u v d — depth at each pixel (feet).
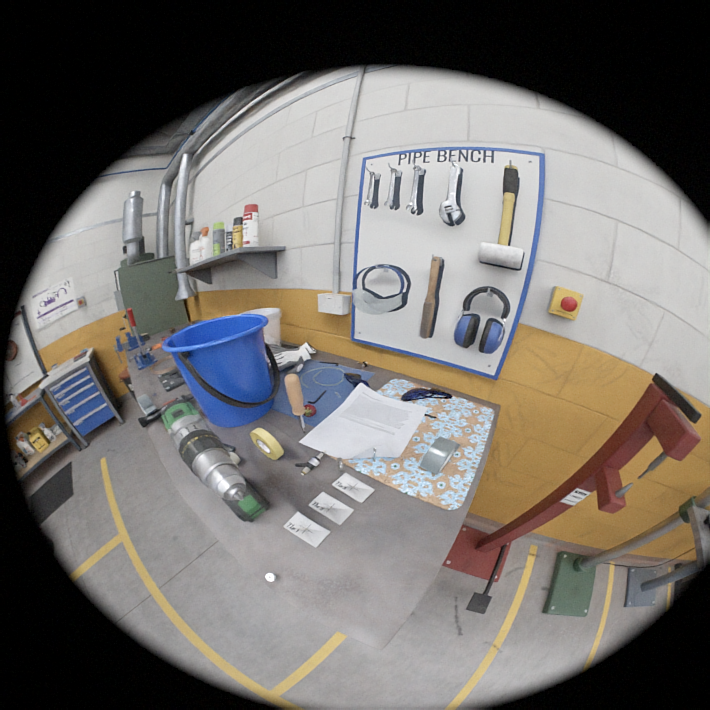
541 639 1.135
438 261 1.607
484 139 0.751
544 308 1.515
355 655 1.300
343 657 1.245
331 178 1.575
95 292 3.008
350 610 0.631
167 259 3.822
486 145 0.796
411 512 1.169
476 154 0.883
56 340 2.129
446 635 1.622
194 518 2.930
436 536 1.028
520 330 1.733
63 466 2.120
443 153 0.985
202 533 2.717
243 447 1.480
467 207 1.279
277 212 2.133
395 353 2.554
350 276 2.269
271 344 2.978
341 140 1.169
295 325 3.141
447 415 1.991
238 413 1.592
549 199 0.928
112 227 2.184
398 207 1.526
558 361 1.672
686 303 0.641
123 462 3.390
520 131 0.532
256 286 3.129
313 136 1.177
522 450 2.339
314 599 0.662
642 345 1.116
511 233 1.257
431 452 1.305
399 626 0.561
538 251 1.271
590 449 1.836
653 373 1.131
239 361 1.382
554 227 1.071
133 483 3.033
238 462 1.320
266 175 1.775
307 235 2.182
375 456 1.498
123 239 2.285
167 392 1.960
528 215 1.088
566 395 1.770
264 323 1.472
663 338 0.946
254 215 1.920
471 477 1.391
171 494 3.207
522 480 2.552
